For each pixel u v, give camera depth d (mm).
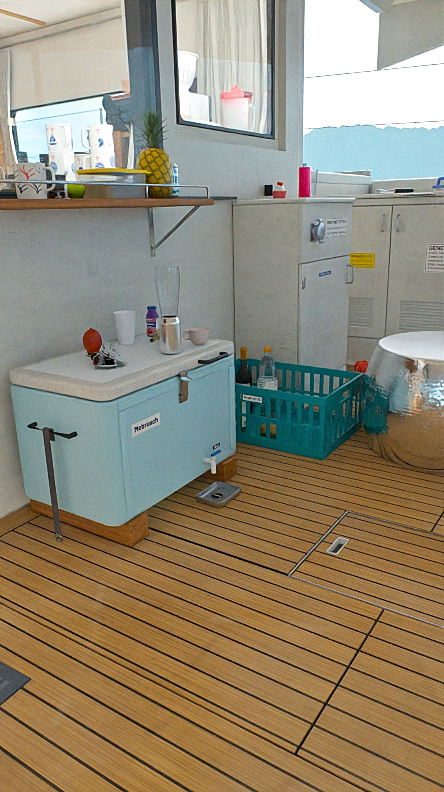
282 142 2966
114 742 1053
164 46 2137
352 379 2352
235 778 980
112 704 1134
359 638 1289
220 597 1439
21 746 1050
